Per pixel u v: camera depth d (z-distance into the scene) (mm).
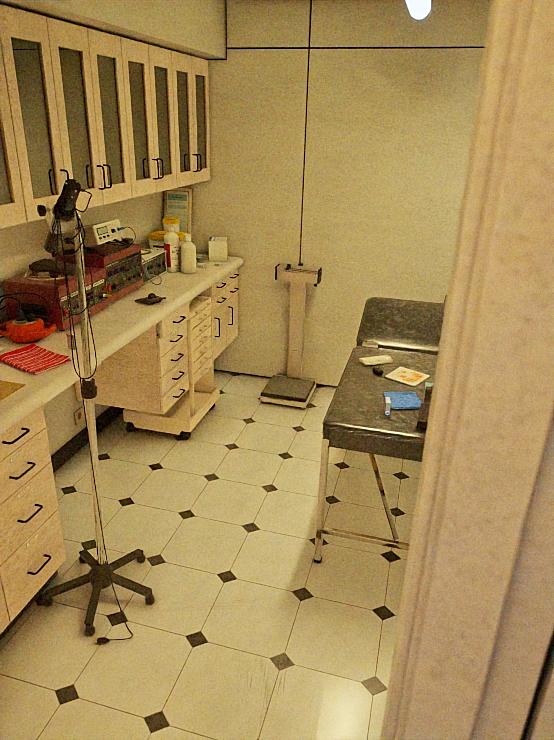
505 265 412
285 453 3335
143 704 1890
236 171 3761
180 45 2937
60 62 2275
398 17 3187
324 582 2410
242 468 3181
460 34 3138
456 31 3138
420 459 2161
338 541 2647
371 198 3595
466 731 598
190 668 2018
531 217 396
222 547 2591
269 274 3972
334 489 3023
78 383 3189
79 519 2746
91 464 2070
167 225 3753
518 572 521
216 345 3786
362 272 3790
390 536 2689
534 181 387
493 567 512
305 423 3673
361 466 3229
